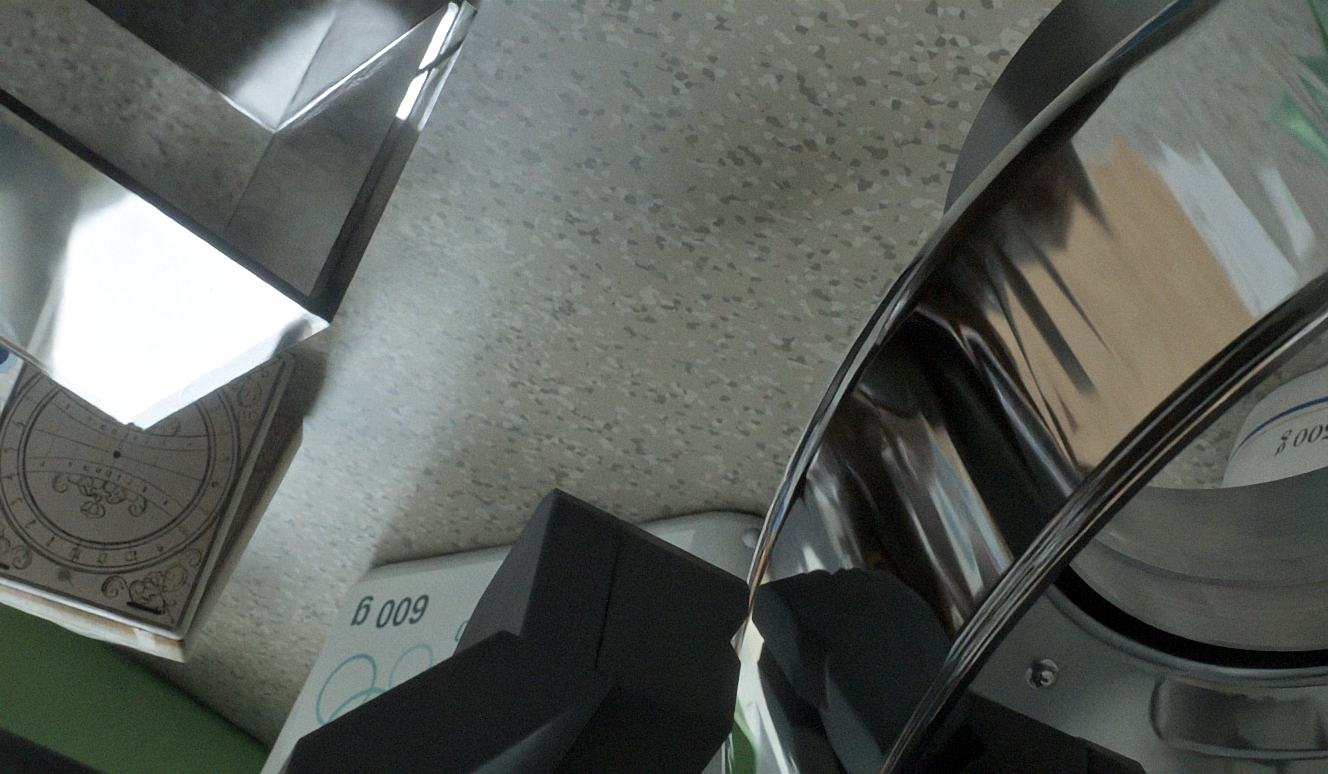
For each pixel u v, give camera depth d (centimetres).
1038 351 13.6
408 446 60.6
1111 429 12.8
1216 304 12.7
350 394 59.3
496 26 45.4
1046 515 13.0
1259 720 22.9
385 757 12.9
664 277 50.7
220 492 56.8
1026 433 13.4
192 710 79.5
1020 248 14.2
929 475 14.1
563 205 49.7
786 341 51.3
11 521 56.6
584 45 45.1
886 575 14.2
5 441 57.3
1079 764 16.1
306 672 75.3
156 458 57.1
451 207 51.0
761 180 46.9
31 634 75.9
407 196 51.2
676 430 55.9
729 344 52.1
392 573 65.6
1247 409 48.2
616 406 55.8
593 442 57.6
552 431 57.7
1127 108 14.1
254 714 79.8
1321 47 13.4
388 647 63.0
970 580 13.4
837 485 15.0
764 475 56.3
